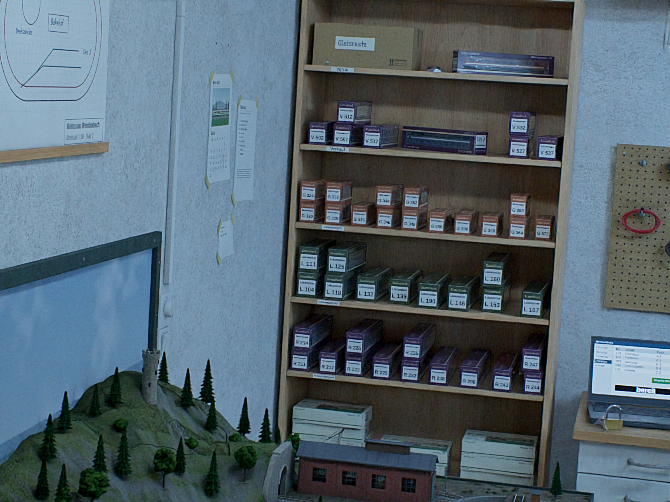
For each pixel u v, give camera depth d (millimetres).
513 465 4895
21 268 2834
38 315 2972
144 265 3582
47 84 2923
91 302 3254
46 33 2899
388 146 5006
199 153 3963
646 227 5043
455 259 5187
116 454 3065
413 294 5044
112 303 3385
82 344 3222
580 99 5069
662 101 5013
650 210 5035
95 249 3210
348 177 5240
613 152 5063
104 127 3247
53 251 3033
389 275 5208
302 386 5260
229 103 4198
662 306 5056
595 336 4895
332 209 4915
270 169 4724
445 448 5001
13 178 2813
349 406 5098
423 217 5022
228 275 4341
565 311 5147
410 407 5270
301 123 4917
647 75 5015
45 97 2919
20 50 2787
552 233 4950
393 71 4823
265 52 4547
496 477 4923
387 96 5184
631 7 5006
